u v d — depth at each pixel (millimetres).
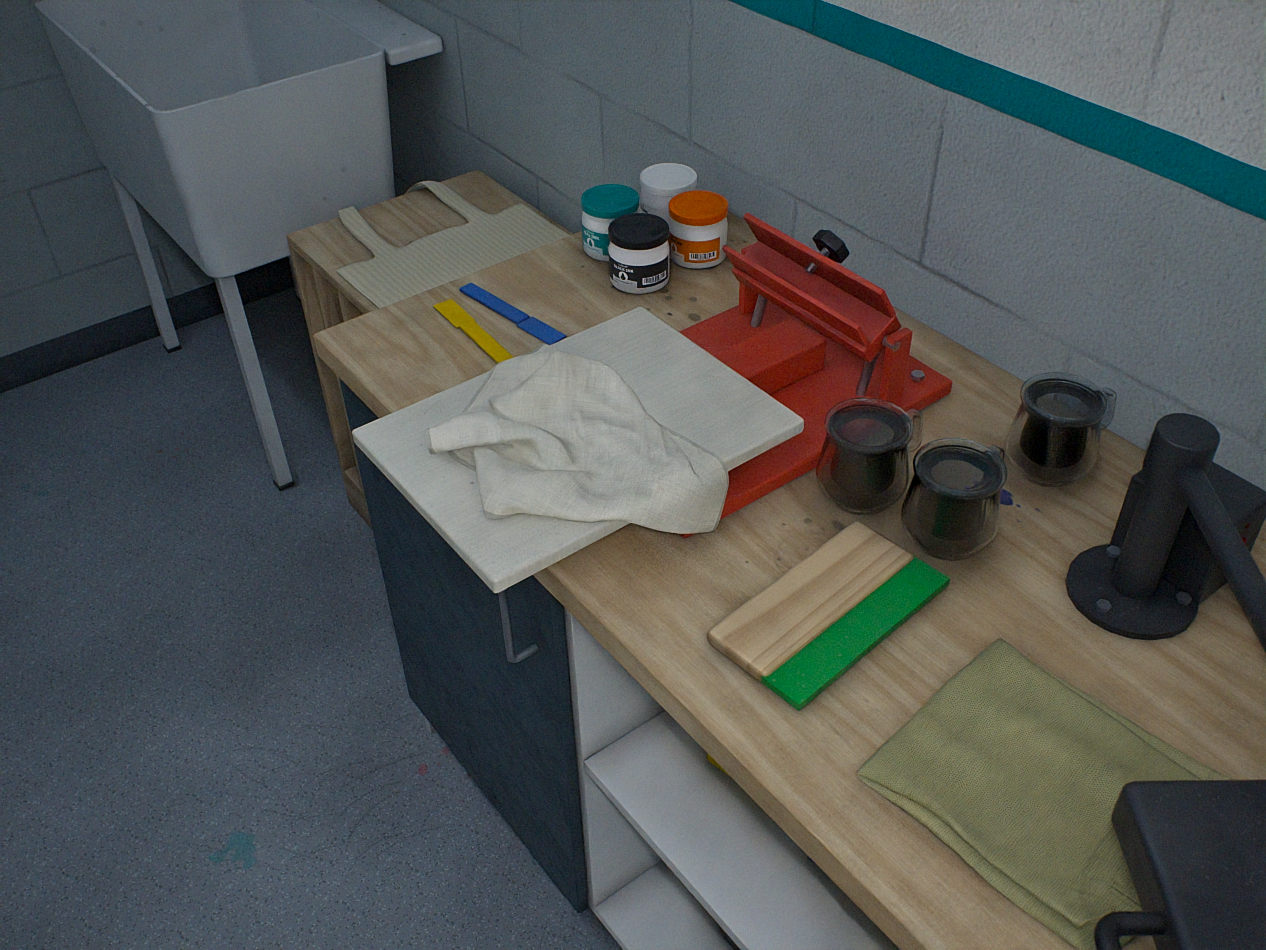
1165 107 1133
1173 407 1263
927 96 1361
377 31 2264
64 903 1845
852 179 1514
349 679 2171
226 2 2660
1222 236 1139
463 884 1855
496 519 1130
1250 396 1185
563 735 1437
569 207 2121
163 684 2172
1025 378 1415
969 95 1313
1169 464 1019
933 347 1468
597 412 1246
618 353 1333
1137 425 1311
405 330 1522
